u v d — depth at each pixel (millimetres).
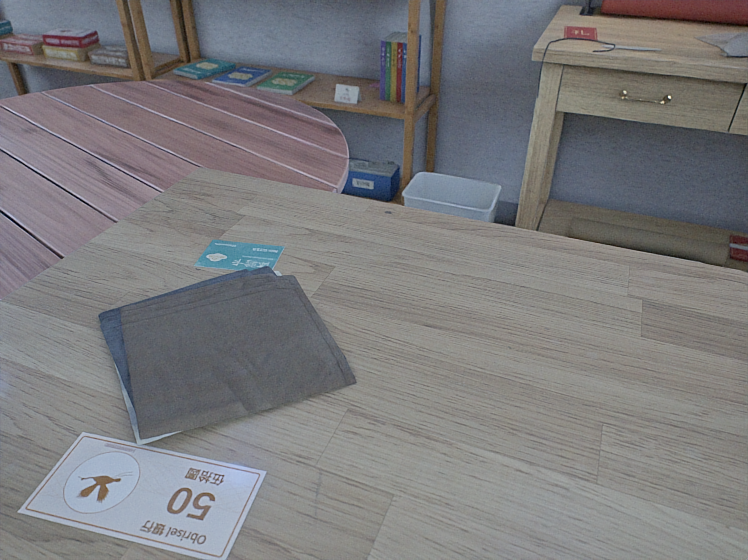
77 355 517
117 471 419
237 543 376
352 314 565
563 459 430
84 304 576
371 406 470
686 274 623
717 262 1929
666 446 440
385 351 523
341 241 673
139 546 374
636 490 409
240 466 423
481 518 391
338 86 2148
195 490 406
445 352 522
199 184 789
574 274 622
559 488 410
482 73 2213
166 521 387
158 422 437
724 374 502
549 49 1523
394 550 373
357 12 2261
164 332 522
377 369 505
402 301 582
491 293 594
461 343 532
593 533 383
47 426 452
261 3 2386
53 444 438
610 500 403
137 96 1605
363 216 720
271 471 420
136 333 520
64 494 403
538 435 448
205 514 392
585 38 1606
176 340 513
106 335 524
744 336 542
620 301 584
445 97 2317
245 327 528
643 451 436
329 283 606
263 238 677
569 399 478
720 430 453
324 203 747
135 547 373
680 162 2126
